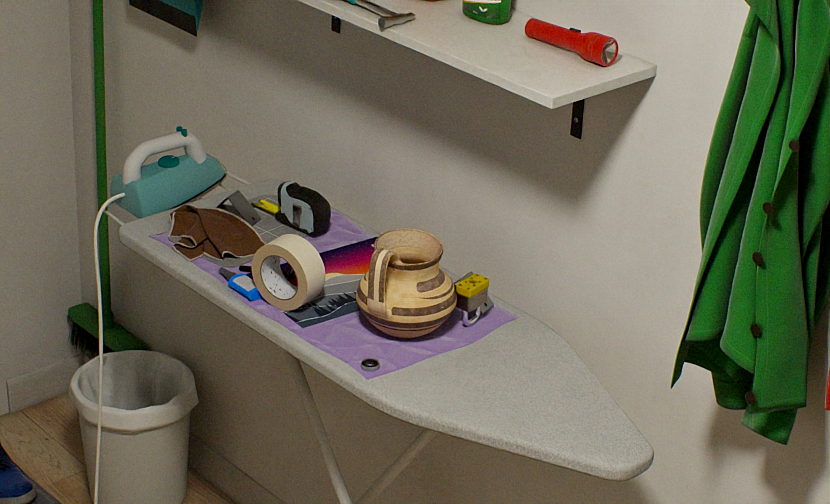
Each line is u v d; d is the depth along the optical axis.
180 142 3.222
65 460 3.978
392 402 2.628
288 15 3.224
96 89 3.764
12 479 3.782
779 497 2.607
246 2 3.315
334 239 3.109
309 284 2.818
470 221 2.988
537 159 2.817
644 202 2.659
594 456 2.511
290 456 3.646
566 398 2.654
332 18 3.120
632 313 2.746
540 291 2.900
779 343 2.323
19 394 4.143
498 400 2.641
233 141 3.480
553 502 3.025
